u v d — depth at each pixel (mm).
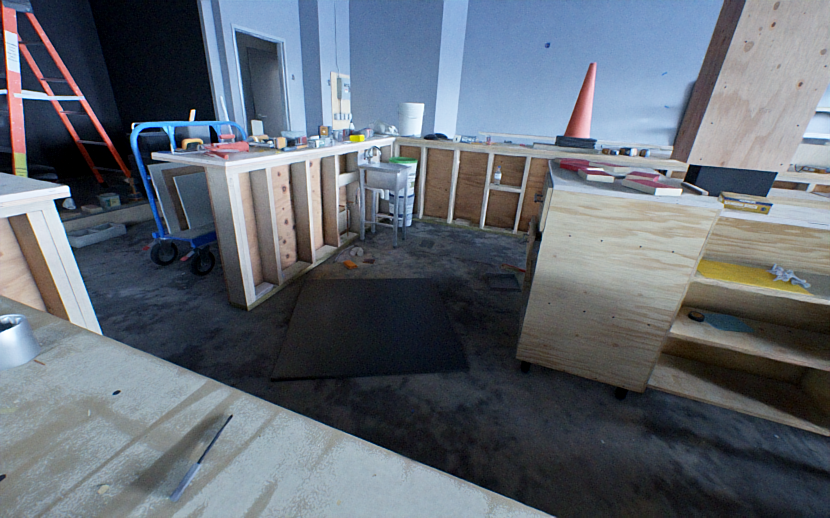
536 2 6050
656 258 1311
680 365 1682
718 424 1509
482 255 3152
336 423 1410
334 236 3020
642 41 5723
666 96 5862
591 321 1488
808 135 5117
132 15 4035
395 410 1486
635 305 1399
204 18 3715
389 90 5861
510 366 1784
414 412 1482
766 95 1302
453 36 5907
